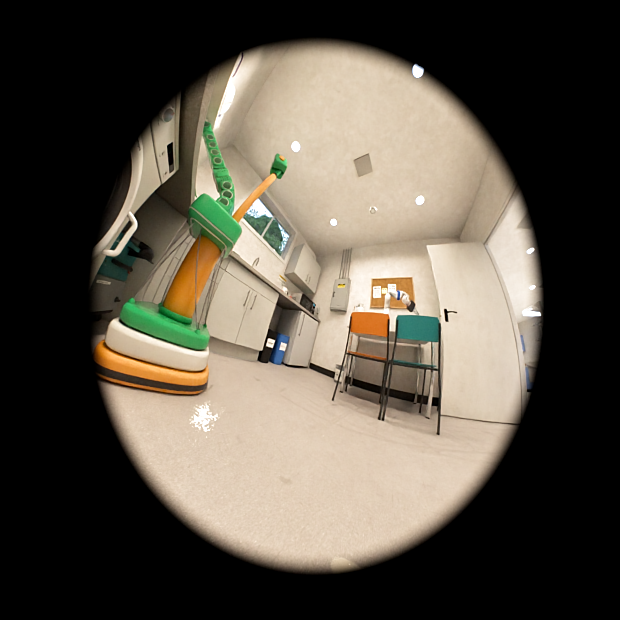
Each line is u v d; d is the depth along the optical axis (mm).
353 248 2609
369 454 332
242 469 175
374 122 666
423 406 898
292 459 269
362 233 2170
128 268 216
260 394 628
